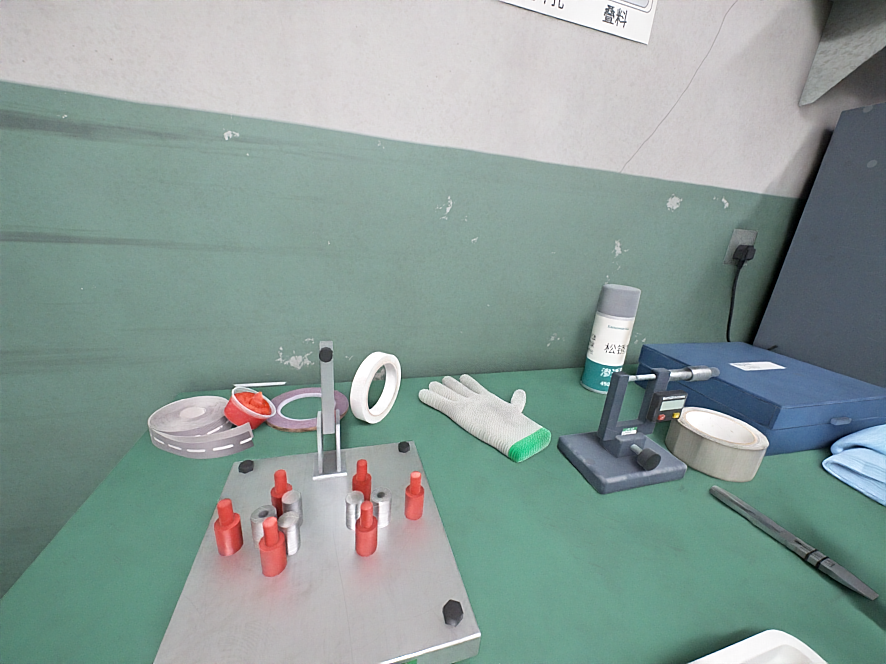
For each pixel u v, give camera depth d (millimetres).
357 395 449
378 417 497
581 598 281
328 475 356
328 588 253
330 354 319
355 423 493
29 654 221
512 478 409
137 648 228
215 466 391
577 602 278
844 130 715
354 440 455
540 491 393
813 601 294
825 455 505
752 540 350
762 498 409
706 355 639
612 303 598
